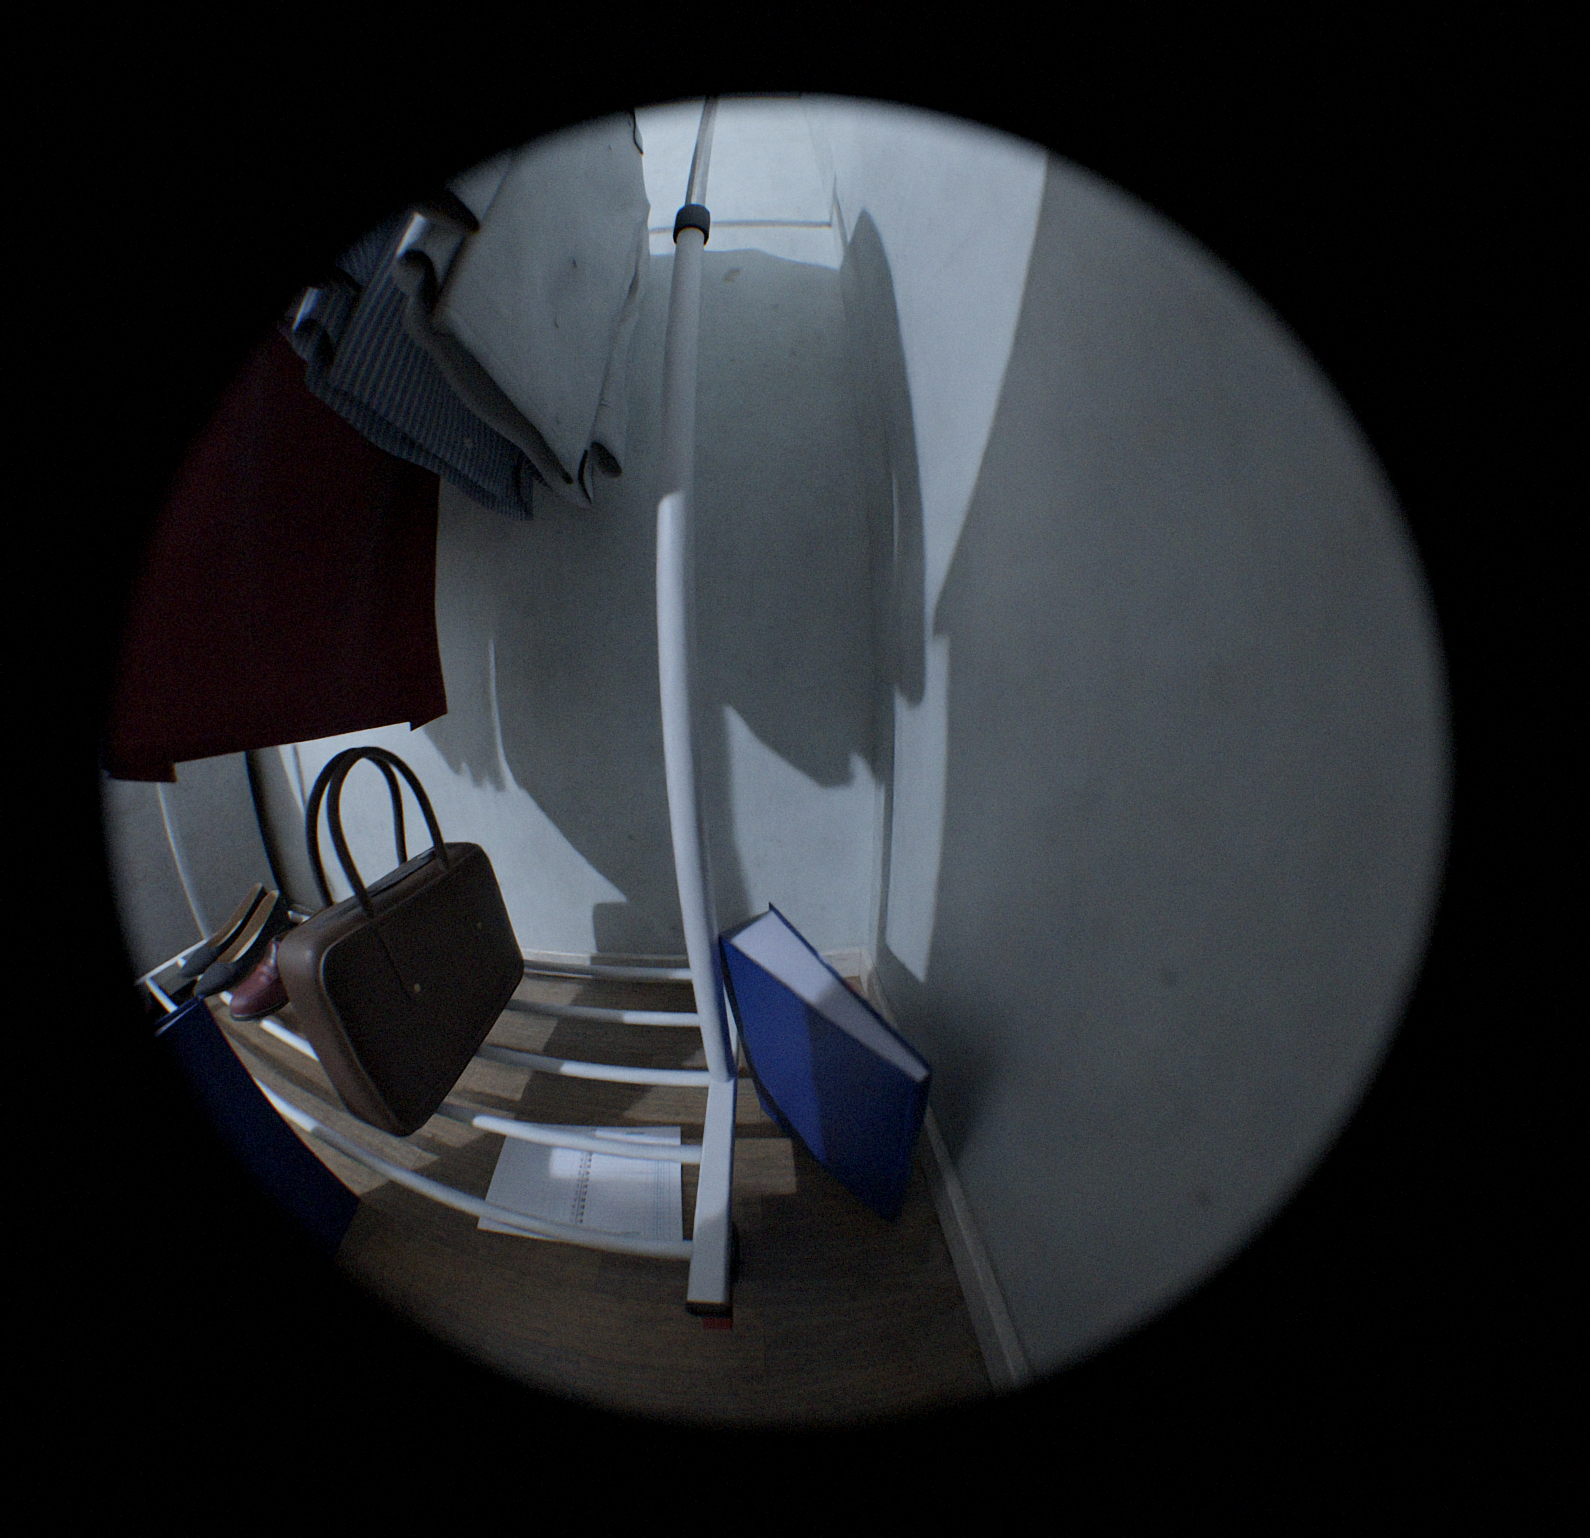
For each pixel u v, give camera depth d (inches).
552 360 8.83
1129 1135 4.09
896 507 16.01
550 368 8.80
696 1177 11.91
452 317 4.25
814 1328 5.66
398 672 15.44
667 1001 23.36
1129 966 5.29
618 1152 9.63
